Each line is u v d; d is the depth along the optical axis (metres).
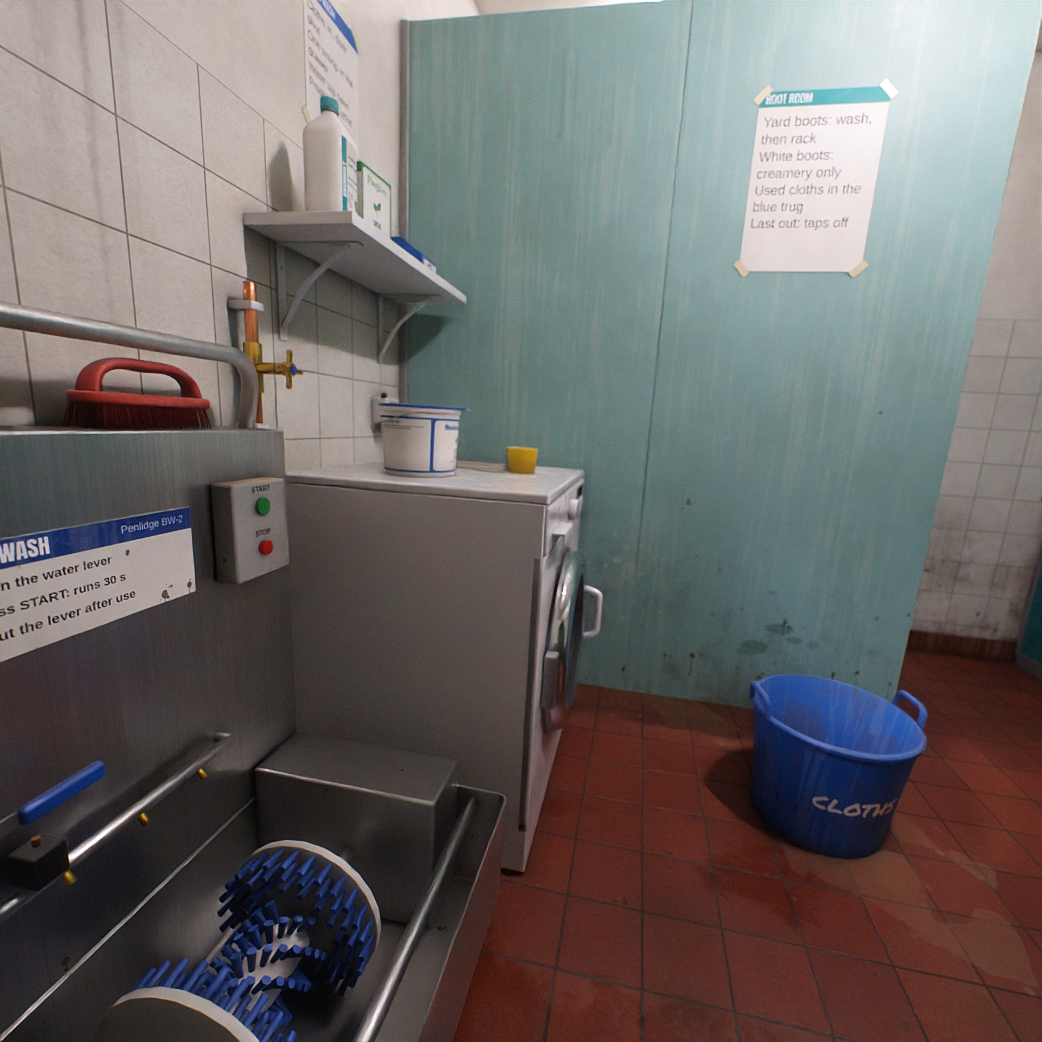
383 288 1.390
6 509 0.540
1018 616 2.406
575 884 1.128
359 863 0.943
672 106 1.356
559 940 1.004
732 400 1.463
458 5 1.800
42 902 0.612
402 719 1.115
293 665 1.041
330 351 1.267
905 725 1.315
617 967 0.960
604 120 1.392
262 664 0.950
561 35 1.374
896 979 0.967
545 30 1.378
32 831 0.594
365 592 1.074
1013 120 1.231
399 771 0.963
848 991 0.941
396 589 1.059
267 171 1.012
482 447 1.626
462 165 1.481
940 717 1.908
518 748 1.075
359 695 1.125
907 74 1.252
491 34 1.404
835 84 1.282
